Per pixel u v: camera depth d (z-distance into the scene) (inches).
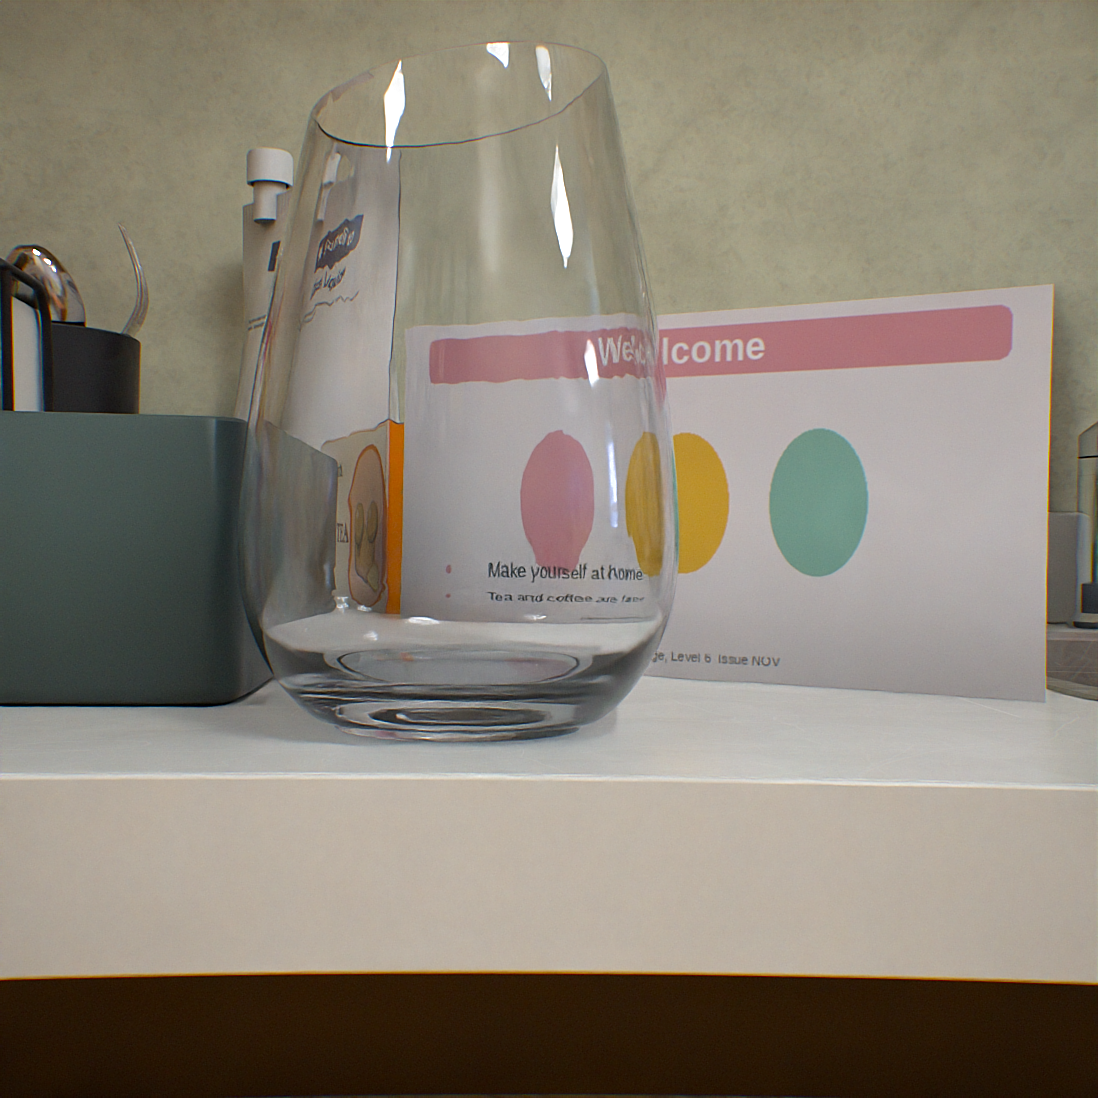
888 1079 11.23
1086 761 10.41
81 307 28.01
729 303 32.49
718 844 9.22
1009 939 9.30
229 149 32.04
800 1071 11.21
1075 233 32.80
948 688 14.99
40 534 12.68
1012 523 14.70
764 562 15.92
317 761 9.65
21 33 31.87
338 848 9.12
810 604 15.67
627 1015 11.15
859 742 11.11
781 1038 11.20
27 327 25.87
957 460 14.96
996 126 32.73
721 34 32.48
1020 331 14.69
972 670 14.88
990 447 14.81
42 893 9.05
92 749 10.15
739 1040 11.19
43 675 12.68
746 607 16.02
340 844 9.12
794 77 32.54
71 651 12.69
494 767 9.47
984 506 14.83
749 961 9.23
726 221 32.49
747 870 9.23
